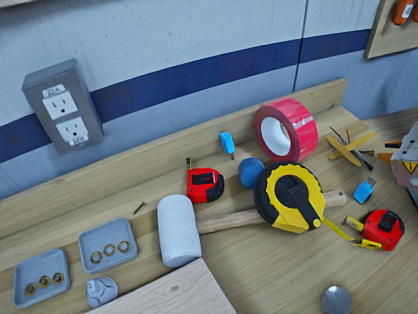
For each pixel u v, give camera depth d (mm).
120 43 309
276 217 347
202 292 288
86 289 309
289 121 399
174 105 421
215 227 366
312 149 430
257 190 368
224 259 361
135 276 345
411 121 699
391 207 402
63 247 375
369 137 483
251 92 484
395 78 749
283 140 498
